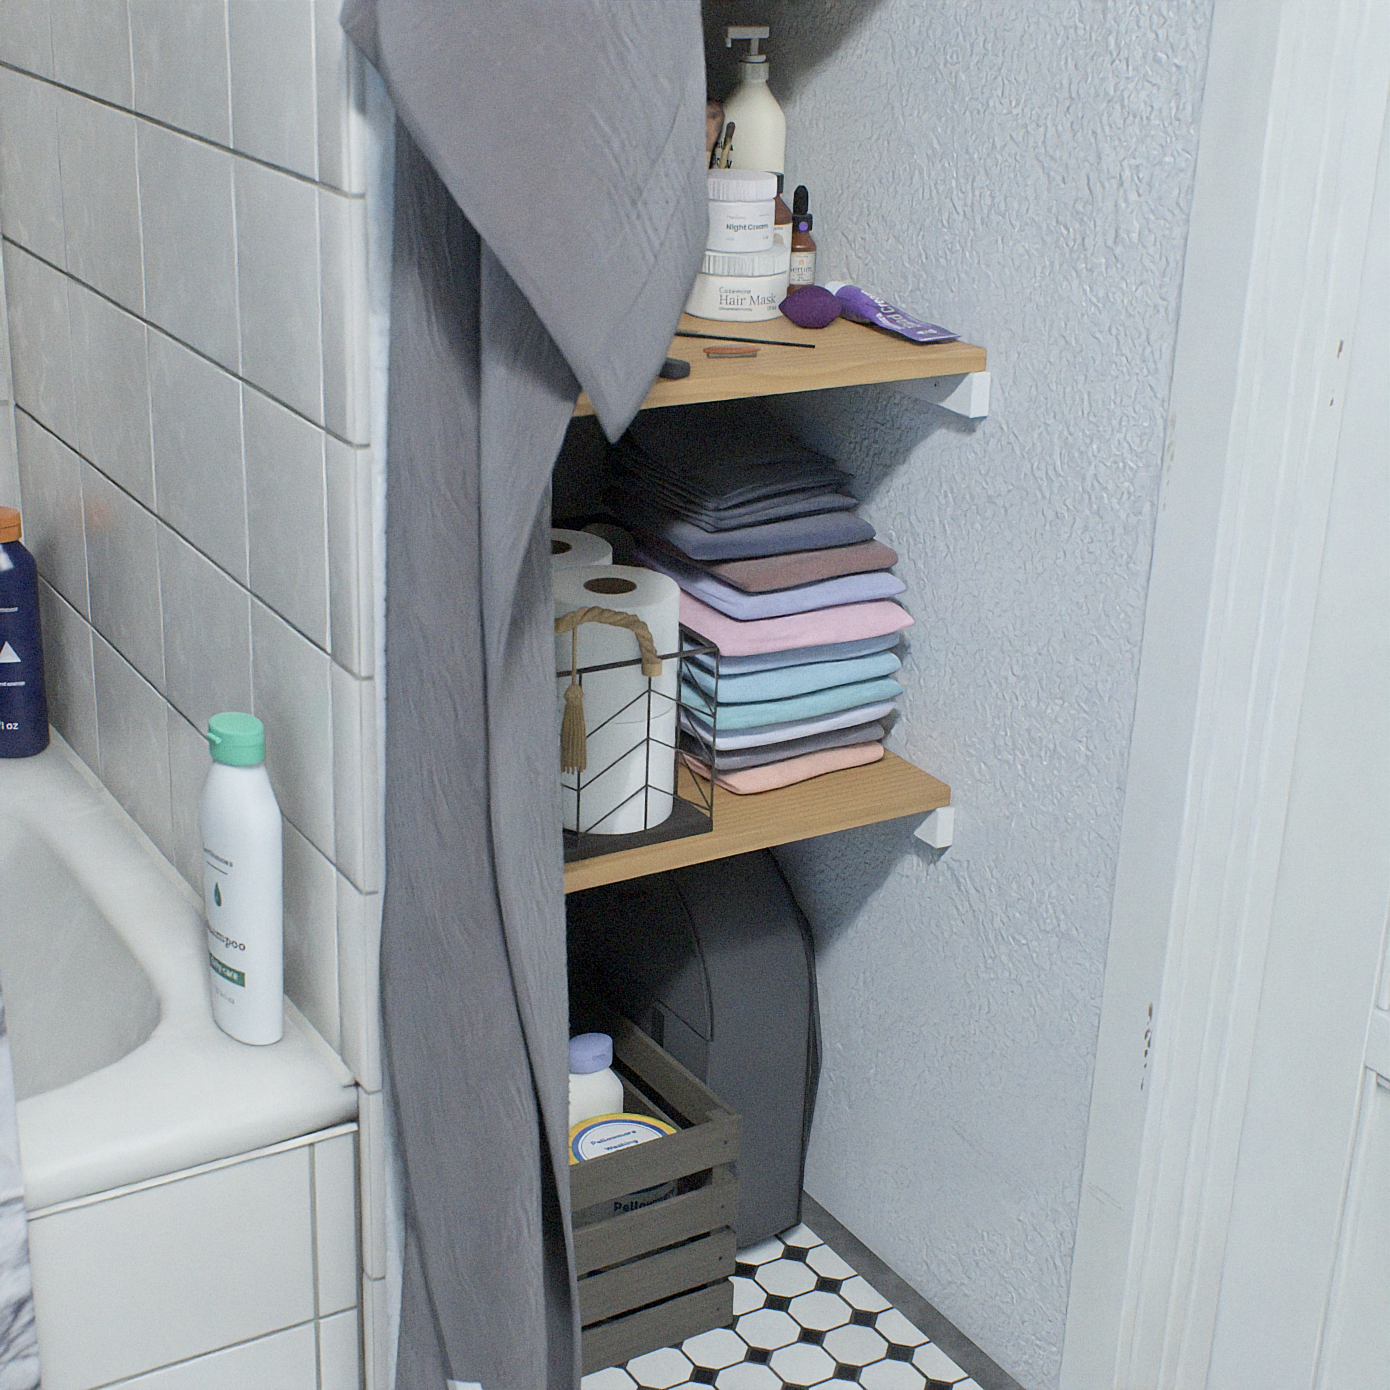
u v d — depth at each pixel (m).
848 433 2.094
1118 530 1.793
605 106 1.212
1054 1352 2.046
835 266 2.069
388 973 1.523
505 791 1.405
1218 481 1.664
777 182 2.019
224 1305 1.619
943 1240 2.173
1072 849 1.908
